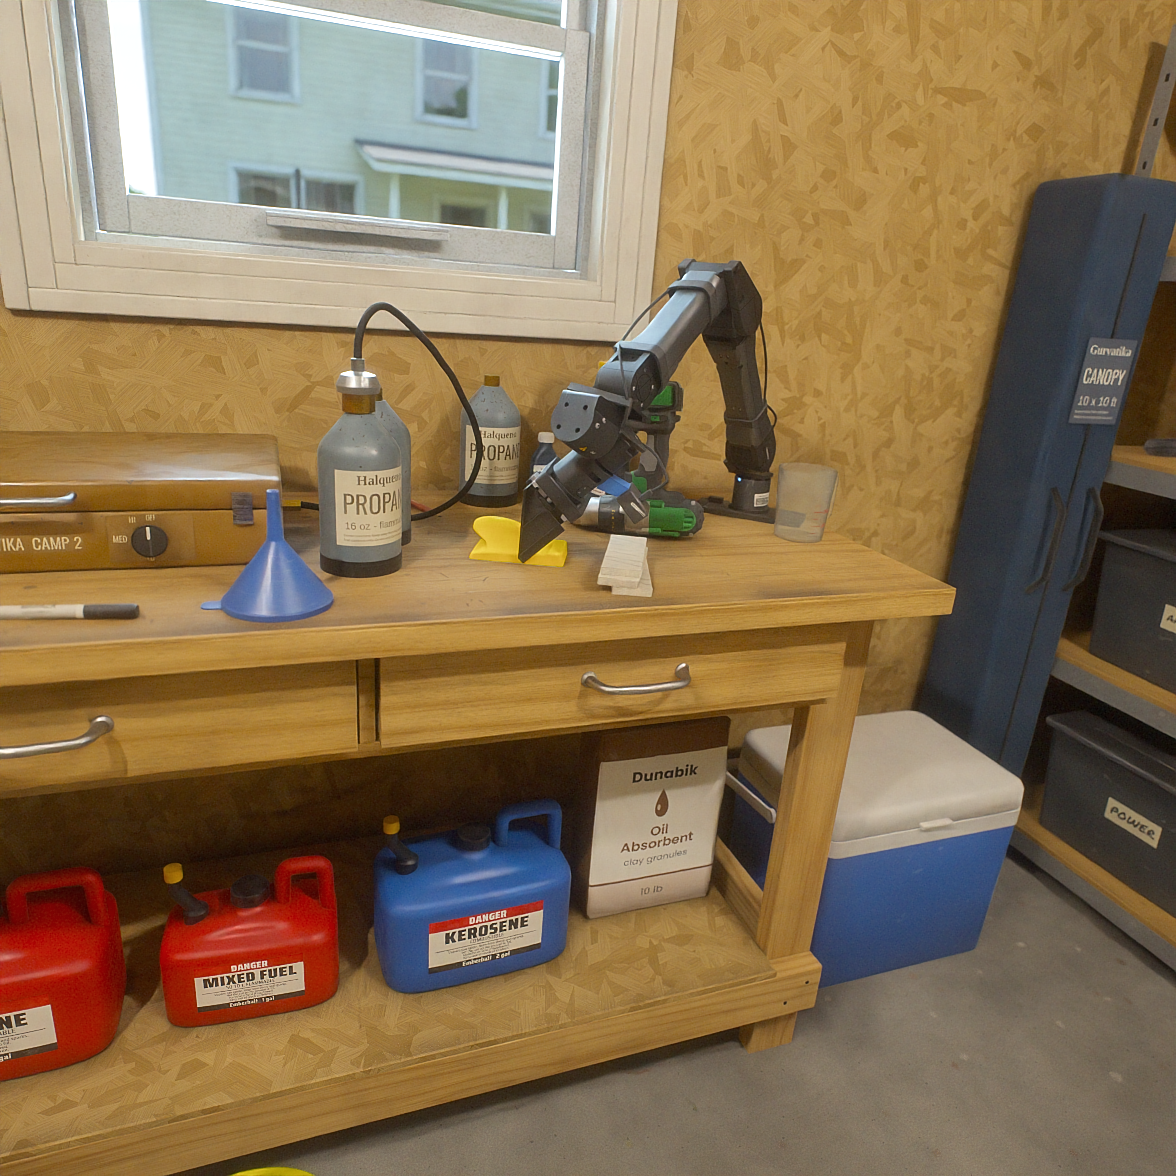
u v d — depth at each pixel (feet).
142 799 4.833
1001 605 5.795
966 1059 4.925
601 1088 4.577
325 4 4.056
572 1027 4.119
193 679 2.862
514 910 4.216
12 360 3.922
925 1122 4.521
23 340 3.911
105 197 4.017
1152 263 5.173
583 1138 4.299
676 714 3.612
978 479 5.931
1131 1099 4.747
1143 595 5.792
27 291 3.813
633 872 4.746
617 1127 4.369
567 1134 4.314
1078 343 5.213
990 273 5.591
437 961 4.144
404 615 2.980
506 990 4.249
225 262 4.055
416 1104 3.940
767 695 3.749
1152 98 5.563
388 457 3.234
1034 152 5.397
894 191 5.156
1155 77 5.516
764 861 5.590
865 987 5.396
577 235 4.845
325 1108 3.763
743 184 4.821
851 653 4.085
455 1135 4.267
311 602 2.916
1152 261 5.167
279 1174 2.814
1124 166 5.668
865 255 5.235
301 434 4.463
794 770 4.265
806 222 5.029
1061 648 6.327
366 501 3.226
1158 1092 4.804
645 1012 4.258
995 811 5.322
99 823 4.795
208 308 4.070
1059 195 5.232
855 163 5.009
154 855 4.971
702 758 4.646
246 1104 3.608
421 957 4.109
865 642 4.092
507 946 4.277
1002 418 5.702
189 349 4.153
